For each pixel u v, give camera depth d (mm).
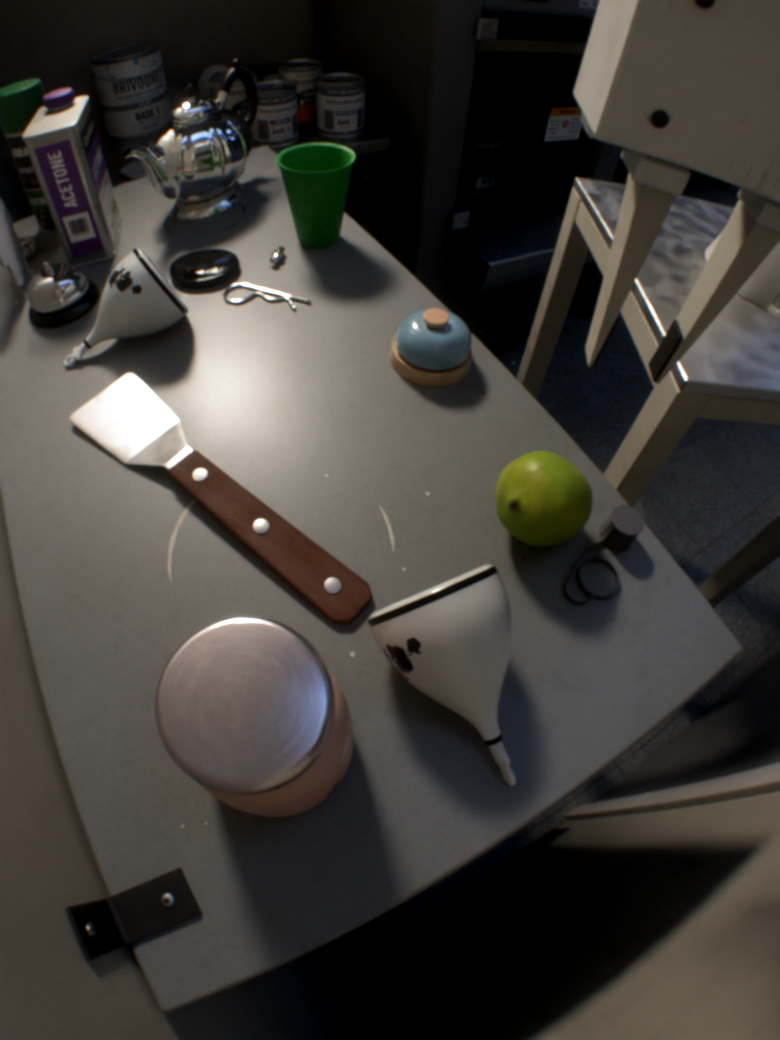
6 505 403
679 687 344
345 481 425
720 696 1203
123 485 417
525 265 1318
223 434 447
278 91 927
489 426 461
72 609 360
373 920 954
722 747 794
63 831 267
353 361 497
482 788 310
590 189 658
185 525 400
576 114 1138
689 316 236
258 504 398
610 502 424
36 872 216
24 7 845
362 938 934
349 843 291
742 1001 221
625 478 590
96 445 438
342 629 362
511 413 470
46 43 938
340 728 250
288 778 203
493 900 793
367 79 1125
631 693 342
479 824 298
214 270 553
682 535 1465
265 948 255
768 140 140
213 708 215
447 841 292
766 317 528
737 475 1593
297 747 208
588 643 361
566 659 355
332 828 295
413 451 443
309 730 212
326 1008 568
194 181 577
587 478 436
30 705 312
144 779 303
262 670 224
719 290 213
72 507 404
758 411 490
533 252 1293
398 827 296
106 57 955
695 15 115
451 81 954
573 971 398
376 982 662
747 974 242
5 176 1017
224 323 523
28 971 164
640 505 1126
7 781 238
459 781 312
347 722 260
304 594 366
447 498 420
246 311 533
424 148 1081
